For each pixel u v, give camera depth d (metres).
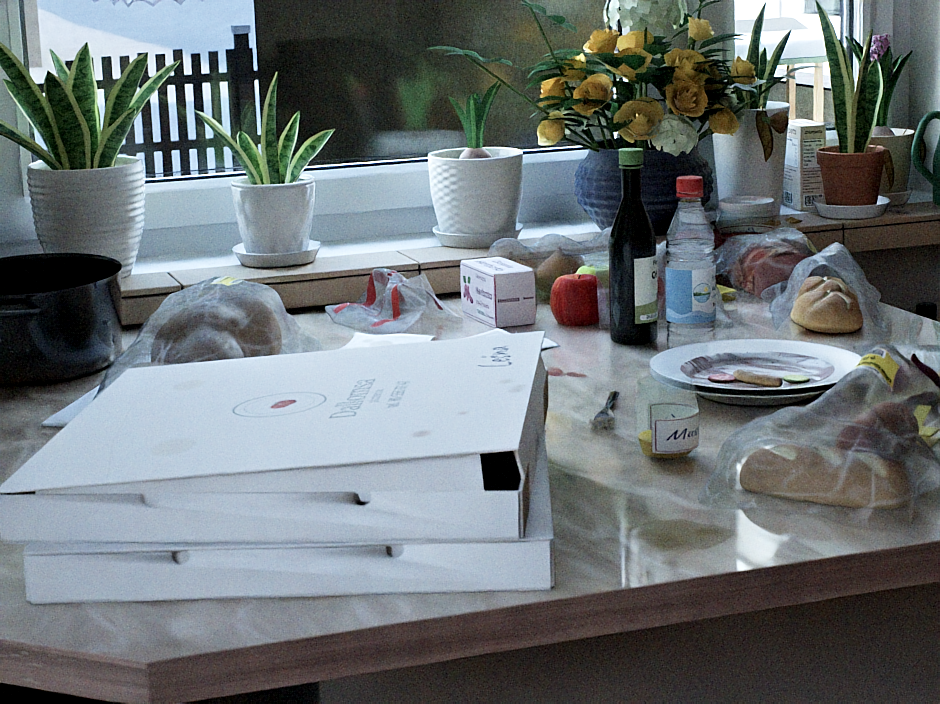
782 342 2.410
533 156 3.190
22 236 2.939
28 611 1.662
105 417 1.898
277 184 2.861
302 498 1.655
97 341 2.502
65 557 1.666
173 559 1.672
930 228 3.171
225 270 2.887
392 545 1.667
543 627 1.648
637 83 3.116
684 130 2.936
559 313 2.691
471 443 1.656
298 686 2.617
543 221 3.226
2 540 1.853
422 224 3.161
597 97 2.954
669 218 3.024
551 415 2.233
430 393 1.847
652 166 2.997
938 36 3.299
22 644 1.592
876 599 2.065
